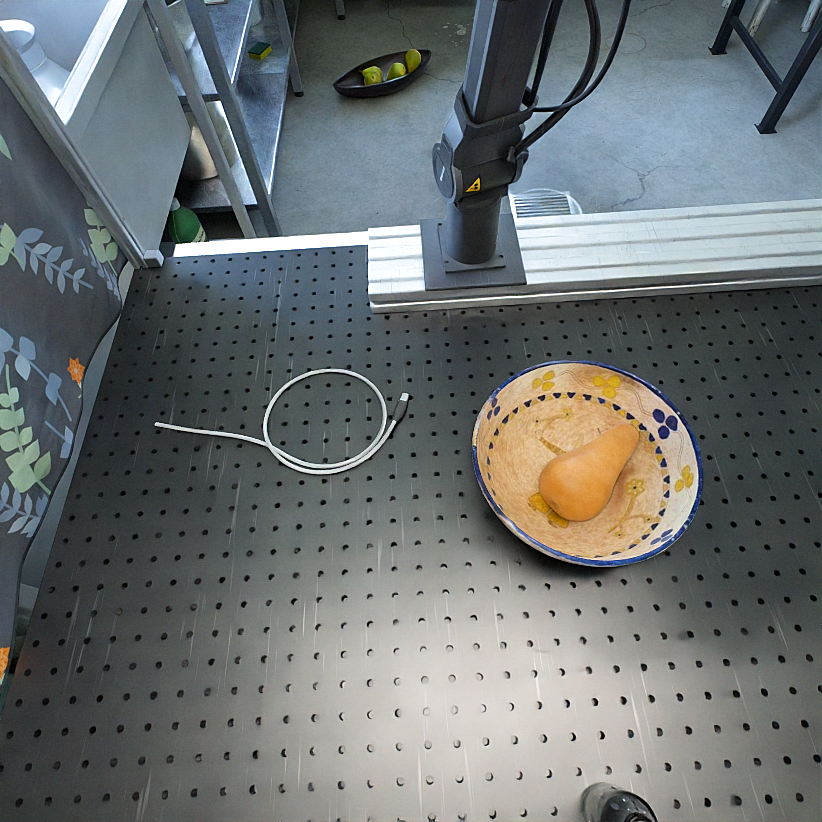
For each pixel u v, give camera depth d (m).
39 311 0.587
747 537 0.531
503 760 0.446
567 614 0.502
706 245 0.677
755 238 0.680
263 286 0.727
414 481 0.575
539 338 0.664
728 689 0.466
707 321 0.667
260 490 0.577
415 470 0.582
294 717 0.468
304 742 0.459
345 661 0.489
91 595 0.528
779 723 0.452
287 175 2.022
